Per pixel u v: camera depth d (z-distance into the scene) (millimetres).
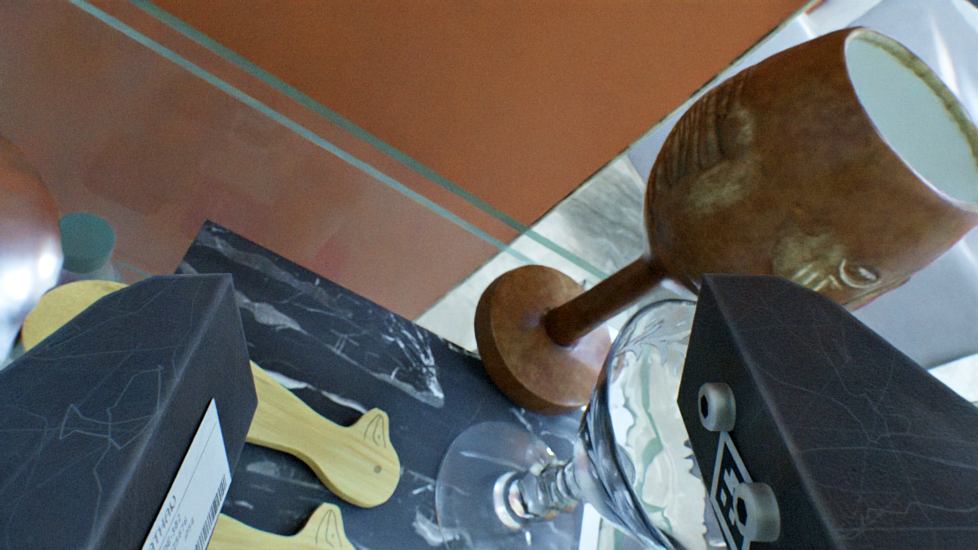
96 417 81
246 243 300
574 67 483
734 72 1361
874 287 222
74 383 85
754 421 86
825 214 206
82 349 90
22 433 79
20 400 83
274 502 263
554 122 523
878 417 82
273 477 266
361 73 528
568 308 328
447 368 324
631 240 1935
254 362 280
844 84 203
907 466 76
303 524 261
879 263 212
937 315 1216
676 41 452
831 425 81
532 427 334
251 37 526
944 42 1663
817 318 96
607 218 1924
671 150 243
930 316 1223
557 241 1788
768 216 213
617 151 531
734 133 220
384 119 558
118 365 88
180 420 86
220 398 99
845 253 211
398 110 548
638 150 1553
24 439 79
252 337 284
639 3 438
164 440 82
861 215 203
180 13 524
